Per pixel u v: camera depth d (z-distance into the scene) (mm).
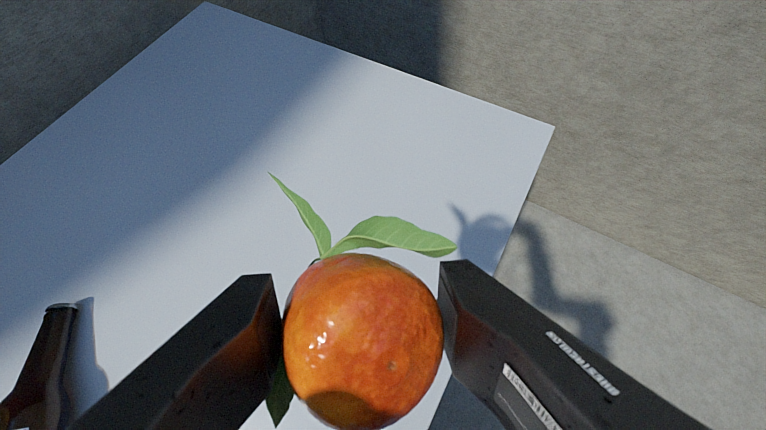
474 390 77
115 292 383
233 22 604
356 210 414
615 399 51
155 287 383
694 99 661
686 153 760
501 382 68
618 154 861
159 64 562
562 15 667
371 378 69
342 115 487
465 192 417
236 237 406
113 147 483
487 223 396
